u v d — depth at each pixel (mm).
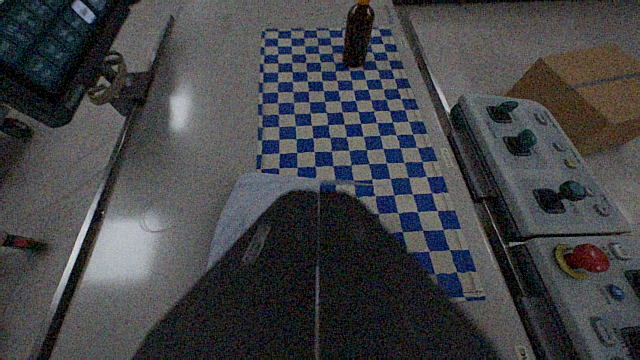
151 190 333
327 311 53
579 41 1789
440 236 300
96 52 390
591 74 1168
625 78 1154
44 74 319
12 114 1471
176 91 424
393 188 332
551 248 284
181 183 338
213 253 192
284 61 460
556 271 271
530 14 1960
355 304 54
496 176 340
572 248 280
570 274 267
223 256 67
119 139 400
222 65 456
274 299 55
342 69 448
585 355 240
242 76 442
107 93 413
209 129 383
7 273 1038
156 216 315
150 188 334
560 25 1886
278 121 389
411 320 51
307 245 70
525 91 1332
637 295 268
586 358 239
